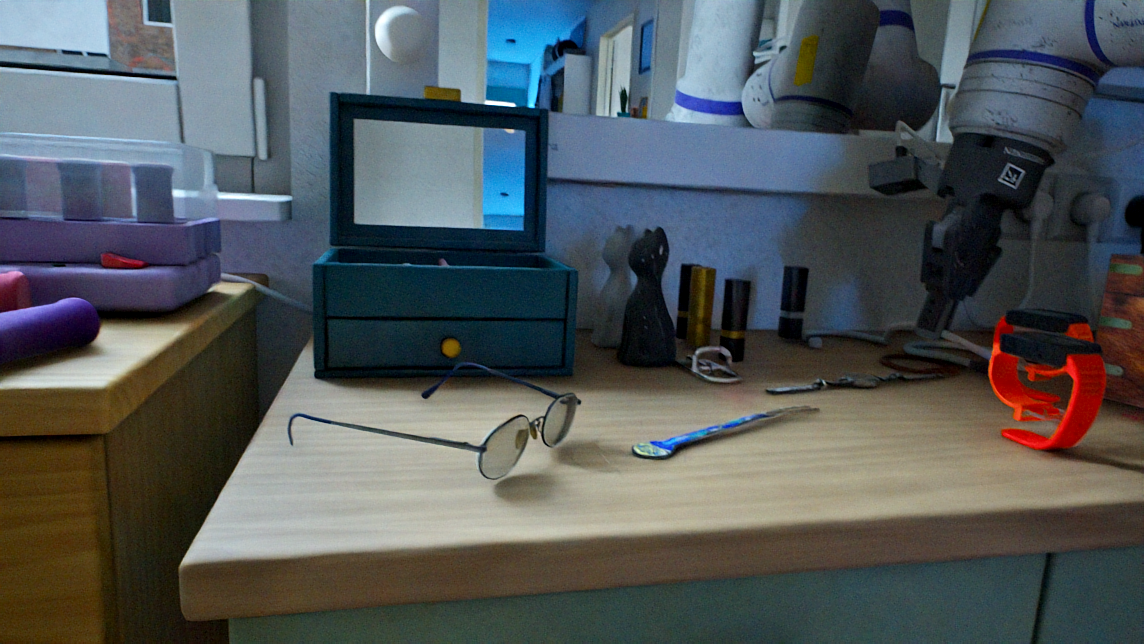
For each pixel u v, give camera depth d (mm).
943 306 641
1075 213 881
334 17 670
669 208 778
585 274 771
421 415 451
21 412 302
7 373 318
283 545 284
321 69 676
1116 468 420
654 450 403
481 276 536
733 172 740
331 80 679
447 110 650
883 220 840
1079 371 417
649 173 720
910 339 800
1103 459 435
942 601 372
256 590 275
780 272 822
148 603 391
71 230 454
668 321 612
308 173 690
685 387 550
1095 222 870
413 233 659
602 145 704
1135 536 375
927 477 391
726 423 450
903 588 365
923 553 345
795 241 819
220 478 549
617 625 331
